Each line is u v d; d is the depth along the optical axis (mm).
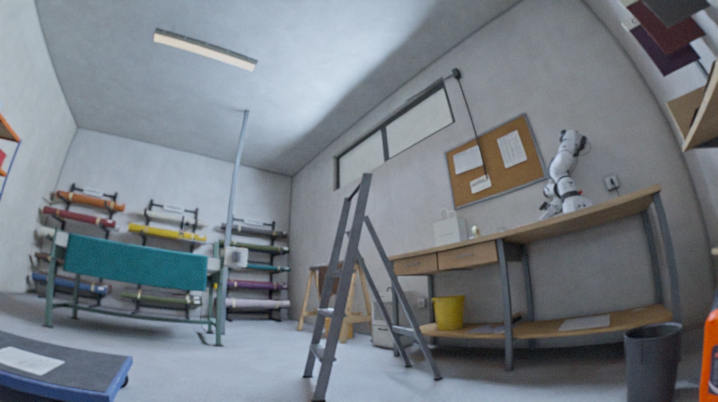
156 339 1902
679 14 237
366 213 3518
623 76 1115
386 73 3114
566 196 1200
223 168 5114
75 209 3113
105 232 3400
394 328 1616
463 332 1609
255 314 4672
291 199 5863
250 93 3375
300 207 5363
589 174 1374
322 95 3514
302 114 3909
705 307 512
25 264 2067
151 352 1479
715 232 493
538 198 1708
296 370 1581
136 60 2433
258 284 4462
